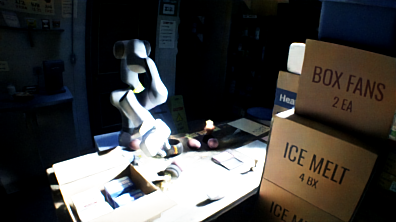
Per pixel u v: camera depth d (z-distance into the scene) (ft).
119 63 9.145
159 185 3.102
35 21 5.595
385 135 2.186
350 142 2.219
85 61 7.615
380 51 2.143
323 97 2.606
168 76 10.843
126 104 2.894
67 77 7.306
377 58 2.073
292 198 2.855
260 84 11.986
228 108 14.142
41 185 6.127
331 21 2.478
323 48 2.468
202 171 3.580
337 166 2.336
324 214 2.548
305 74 2.704
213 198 2.893
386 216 6.598
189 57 15.731
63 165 2.334
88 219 1.923
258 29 11.490
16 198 5.431
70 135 6.470
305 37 19.393
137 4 8.668
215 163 3.852
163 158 3.798
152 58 9.806
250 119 6.108
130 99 2.912
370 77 2.176
